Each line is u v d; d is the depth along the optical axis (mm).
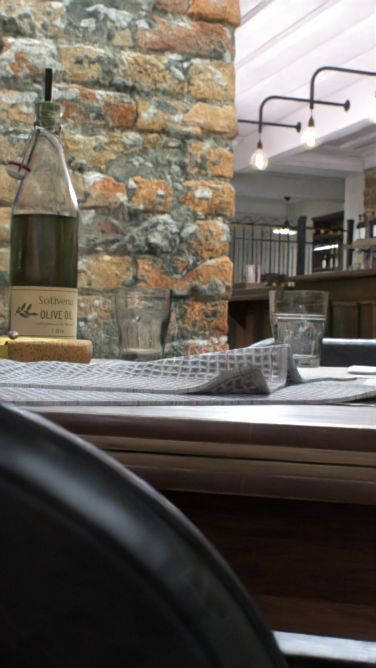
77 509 211
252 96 7136
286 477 472
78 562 213
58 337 1083
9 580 215
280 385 702
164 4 1930
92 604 216
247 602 228
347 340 1552
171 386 655
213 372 759
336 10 5180
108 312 1899
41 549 213
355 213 9608
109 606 216
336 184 11926
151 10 1929
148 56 1921
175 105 1943
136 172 1922
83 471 216
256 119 7911
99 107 1881
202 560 224
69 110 1868
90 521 212
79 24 1872
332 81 6648
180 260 1944
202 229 1963
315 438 468
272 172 11609
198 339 1967
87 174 1877
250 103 7455
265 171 11573
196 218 1967
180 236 1951
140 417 492
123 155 1906
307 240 13618
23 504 210
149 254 1927
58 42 1863
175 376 758
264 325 6230
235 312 6497
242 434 477
